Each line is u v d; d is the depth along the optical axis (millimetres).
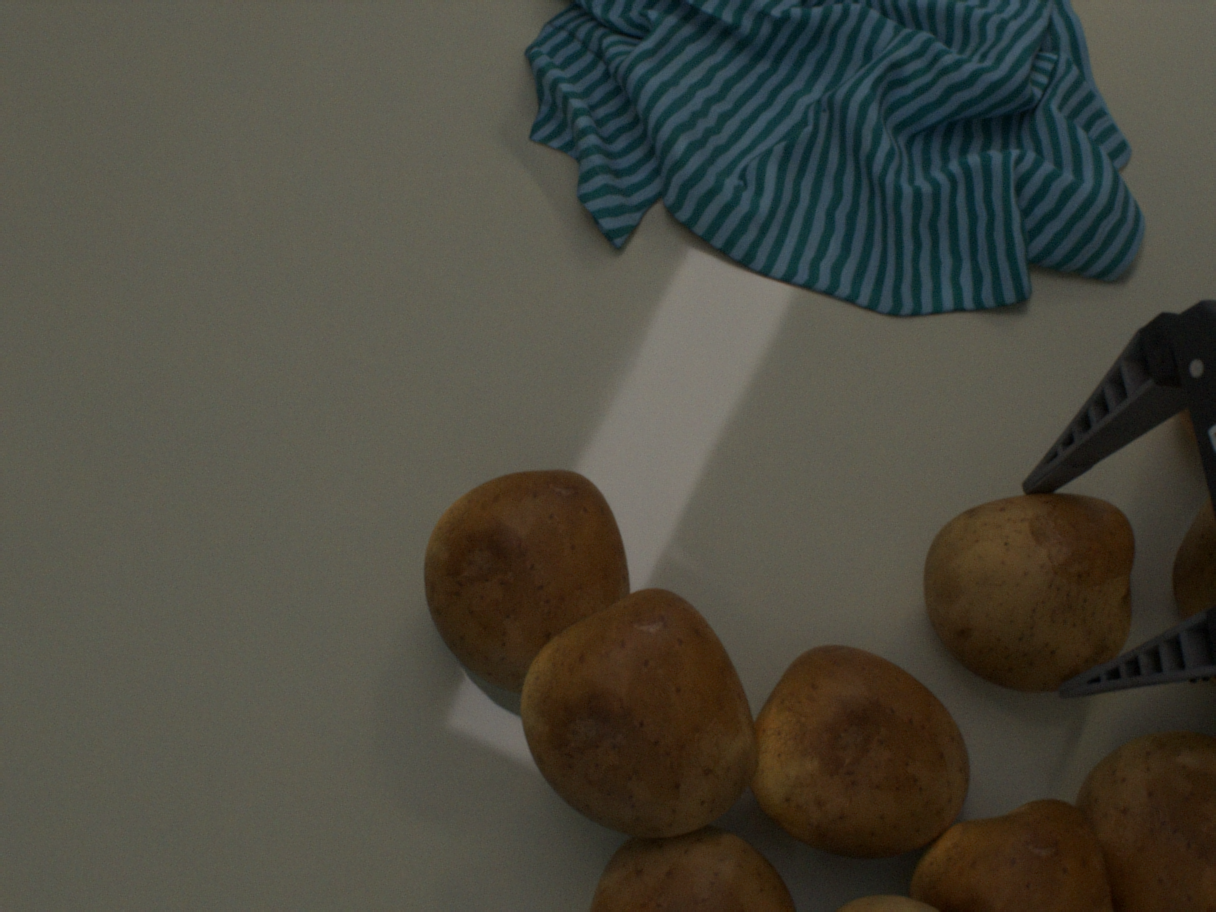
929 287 578
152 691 538
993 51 581
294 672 538
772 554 544
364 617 544
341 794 519
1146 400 436
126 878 510
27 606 553
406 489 563
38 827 519
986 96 577
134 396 585
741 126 611
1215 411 385
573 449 565
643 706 438
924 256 577
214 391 584
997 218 564
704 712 441
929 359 570
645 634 446
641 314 584
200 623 547
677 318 583
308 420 576
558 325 585
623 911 449
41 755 530
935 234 576
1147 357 428
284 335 591
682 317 583
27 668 543
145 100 643
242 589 551
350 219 610
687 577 543
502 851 508
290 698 534
